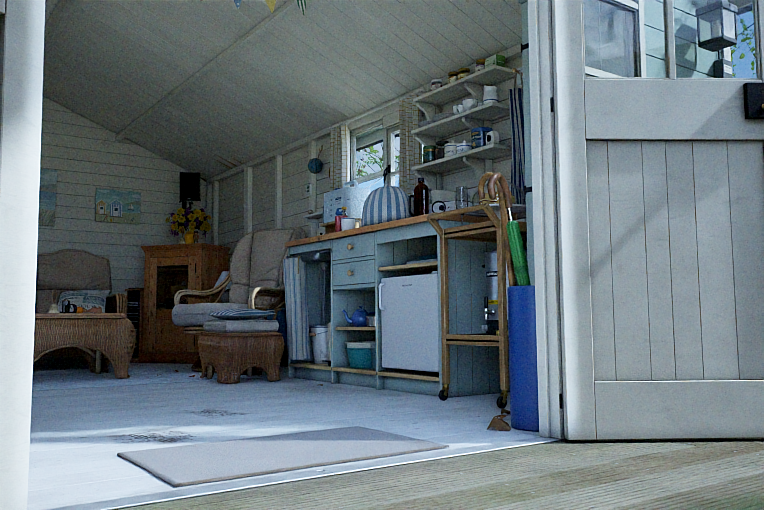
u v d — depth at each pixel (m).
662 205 2.212
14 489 1.265
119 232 6.823
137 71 5.481
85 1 4.736
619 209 2.204
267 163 6.317
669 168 2.224
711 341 2.182
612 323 2.171
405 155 4.469
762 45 2.263
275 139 5.895
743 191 2.230
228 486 1.580
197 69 5.154
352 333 4.265
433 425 2.496
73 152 6.642
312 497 1.500
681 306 2.187
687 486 1.579
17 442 1.275
